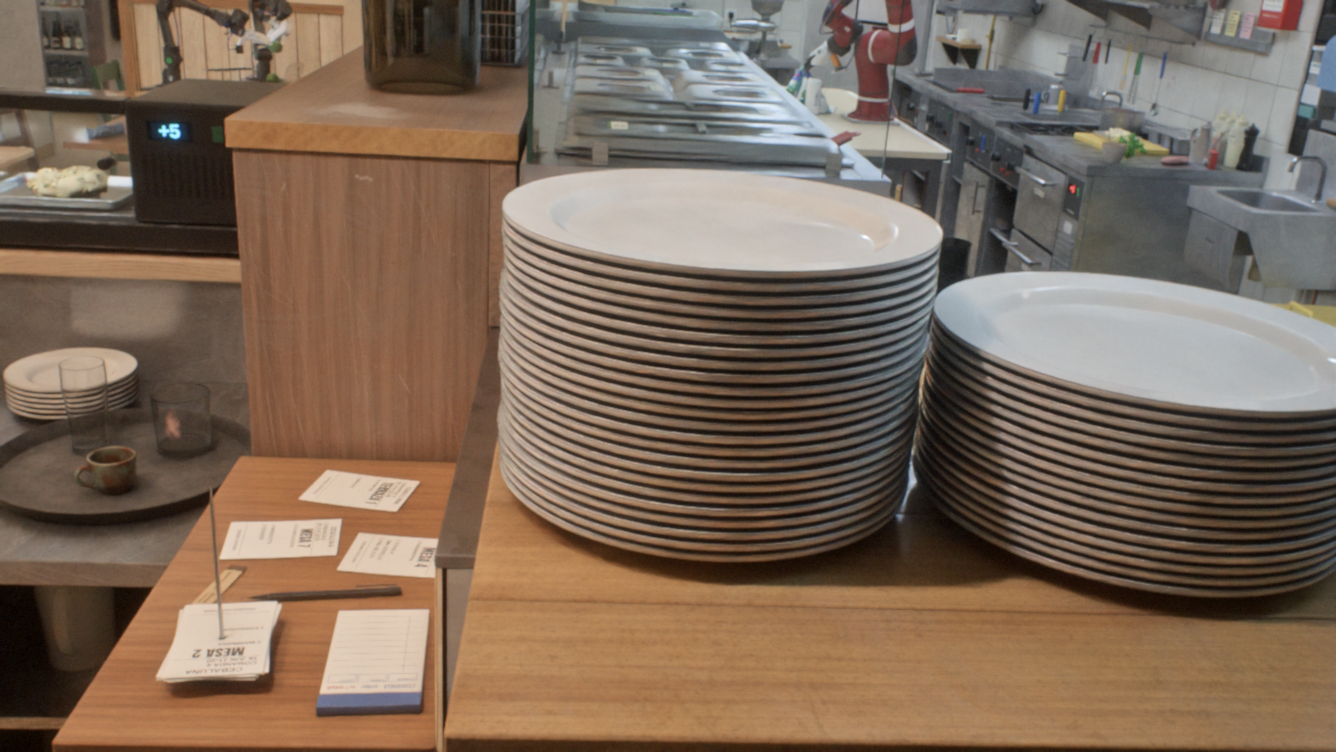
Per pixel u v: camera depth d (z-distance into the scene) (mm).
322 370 1445
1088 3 6067
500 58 2052
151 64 6664
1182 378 836
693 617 754
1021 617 777
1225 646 759
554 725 646
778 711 668
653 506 778
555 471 817
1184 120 5271
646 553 793
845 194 959
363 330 1430
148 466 1741
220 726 990
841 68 5392
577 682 683
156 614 1139
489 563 803
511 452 859
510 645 714
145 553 1519
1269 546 781
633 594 776
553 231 793
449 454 1491
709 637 734
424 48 1573
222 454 1793
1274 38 4608
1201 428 755
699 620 752
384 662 1070
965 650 737
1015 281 998
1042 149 5026
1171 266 4736
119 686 1032
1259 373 855
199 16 6590
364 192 1374
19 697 1652
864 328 768
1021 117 5760
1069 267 4732
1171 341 914
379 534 1308
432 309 1426
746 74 1923
